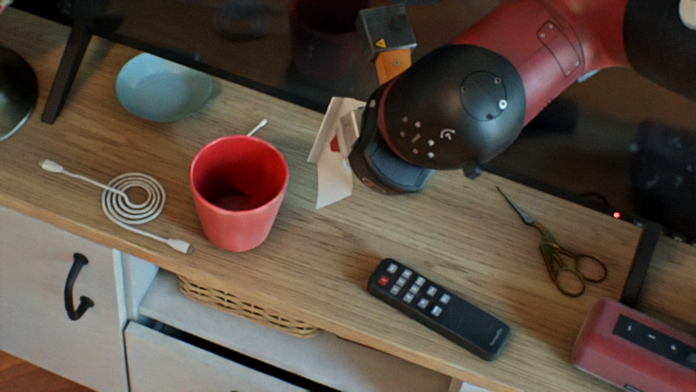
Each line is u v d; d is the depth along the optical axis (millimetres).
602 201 1325
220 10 1314
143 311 1504
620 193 1305
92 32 1422
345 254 1350
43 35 1504
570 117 1246
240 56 1360
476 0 1173
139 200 1365
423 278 1318
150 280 1513
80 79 1465
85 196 1360
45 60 1479
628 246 1398
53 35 1506
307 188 1400
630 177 1280
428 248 1367
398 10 1041
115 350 1547
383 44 1027
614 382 1263
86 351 1583
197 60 1392
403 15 1020
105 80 1468
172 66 1482
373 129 986
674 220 1305
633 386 1252
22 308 1558
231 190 1368
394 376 1475
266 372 1604
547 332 1315
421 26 1226
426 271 1347
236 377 1478
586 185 1315
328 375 1466
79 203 1354
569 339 1312
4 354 1800
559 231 1401
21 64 1454
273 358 1473
